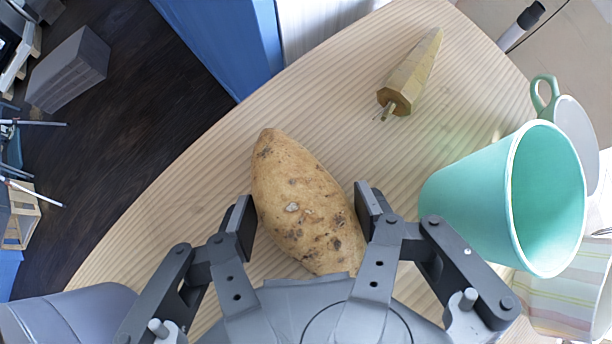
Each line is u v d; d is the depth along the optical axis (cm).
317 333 5.8
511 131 18.1
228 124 18.2
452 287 7.2
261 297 7.2
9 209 62.4
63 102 100.6
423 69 16.2
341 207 12.9
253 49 22.5
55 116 101.2
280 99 18.5
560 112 14.8
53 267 82.5
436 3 21.1
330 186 13.3
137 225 16.6
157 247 16.3
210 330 6.1
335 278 7.8
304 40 22.9
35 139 98.6
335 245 12.1
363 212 12.1
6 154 97.1
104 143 96.7
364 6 24.5
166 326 6.6
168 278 7.9
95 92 103.1
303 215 12.1
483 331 5.1
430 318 15.1
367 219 11.3
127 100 101.1
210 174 17.4
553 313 9.2
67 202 90.5
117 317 10.7
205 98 100.2
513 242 6.9
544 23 31.5
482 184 9.1
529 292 12.2
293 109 18.4
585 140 13.4
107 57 105.9
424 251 9.4
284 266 16.1
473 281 6.2
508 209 7.1
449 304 6.4
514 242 6.9
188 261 9.1
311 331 5.9
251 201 13.9
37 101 83.1
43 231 86.5
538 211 10.6
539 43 36.8
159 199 17.0
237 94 75.6
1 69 81.2
